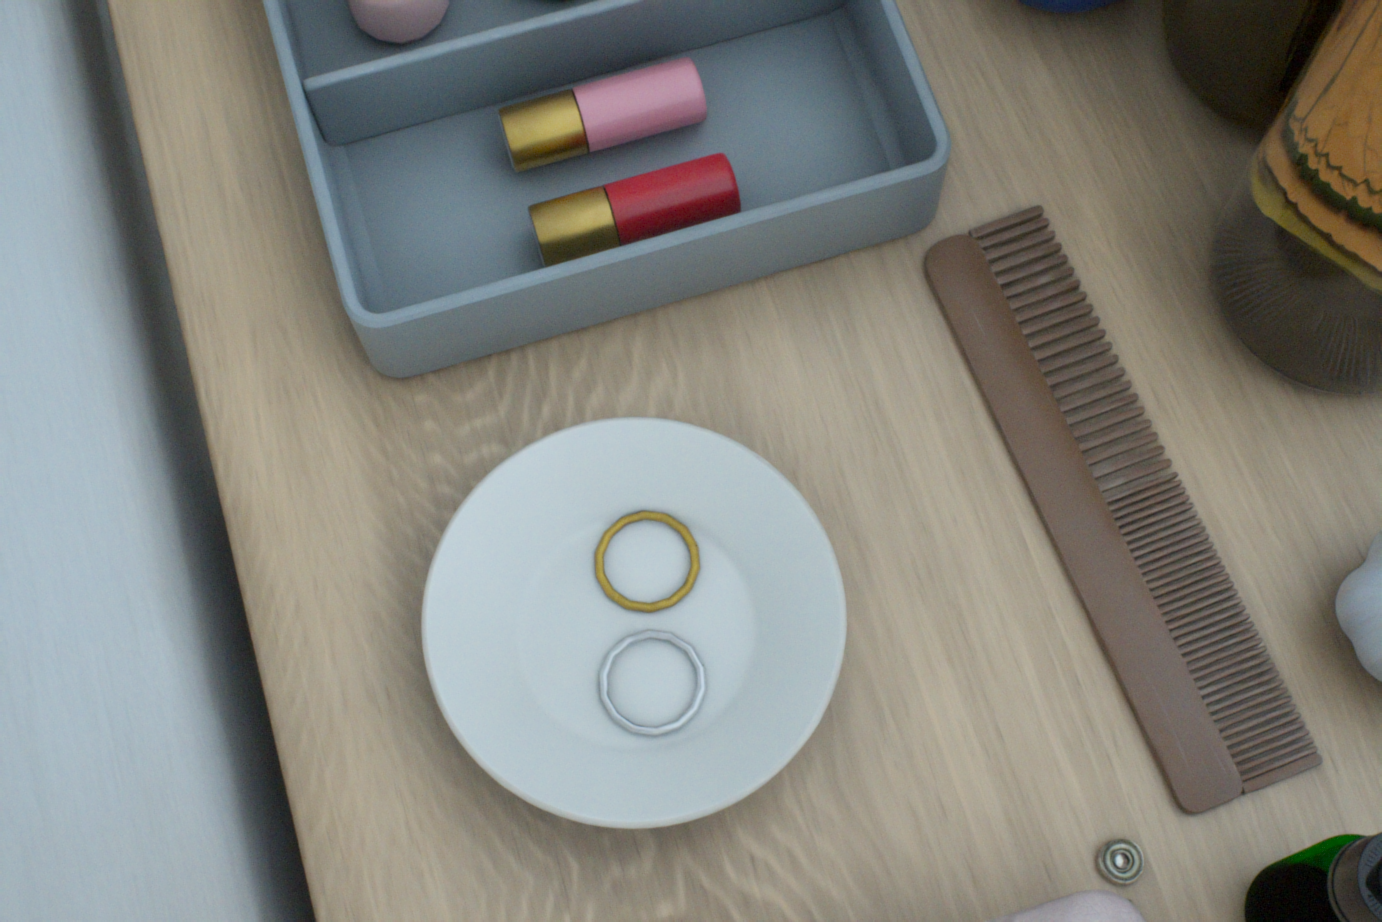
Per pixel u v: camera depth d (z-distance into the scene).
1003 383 0.494
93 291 0.489
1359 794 0.459
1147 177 0.520
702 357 0.502
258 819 0.502
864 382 0.499
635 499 0.476
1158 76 0.531
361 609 0.478
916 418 0.495
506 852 0.456
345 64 0.532
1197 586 0.474
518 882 0.453
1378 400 0.495
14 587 0.344
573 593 0.471
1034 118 0.527
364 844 0.457
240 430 0.496
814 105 0.526
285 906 0.504
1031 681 0.469
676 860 0.455
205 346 0.505
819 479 0.489
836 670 0.445
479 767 0.463
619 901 0.451
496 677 0.457
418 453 0.493
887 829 0.457
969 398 0.497
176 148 0.527
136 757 0.395
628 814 0.435
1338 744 0.463
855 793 0.460
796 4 0.526
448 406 0.498
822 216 0.481
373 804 0.460
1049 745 0.464
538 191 0.517
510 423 0.496
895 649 0.473
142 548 0.458
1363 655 0.449
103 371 0.473
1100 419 0.494
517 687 0.459
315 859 0.456
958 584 0.479
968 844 0.455
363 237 0.512
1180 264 0.510
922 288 0.508
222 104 0.531
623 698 0.461
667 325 0.505
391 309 0.505
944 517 0.485
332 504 0.488
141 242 0.582
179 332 0.603
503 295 0.467
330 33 0.536
